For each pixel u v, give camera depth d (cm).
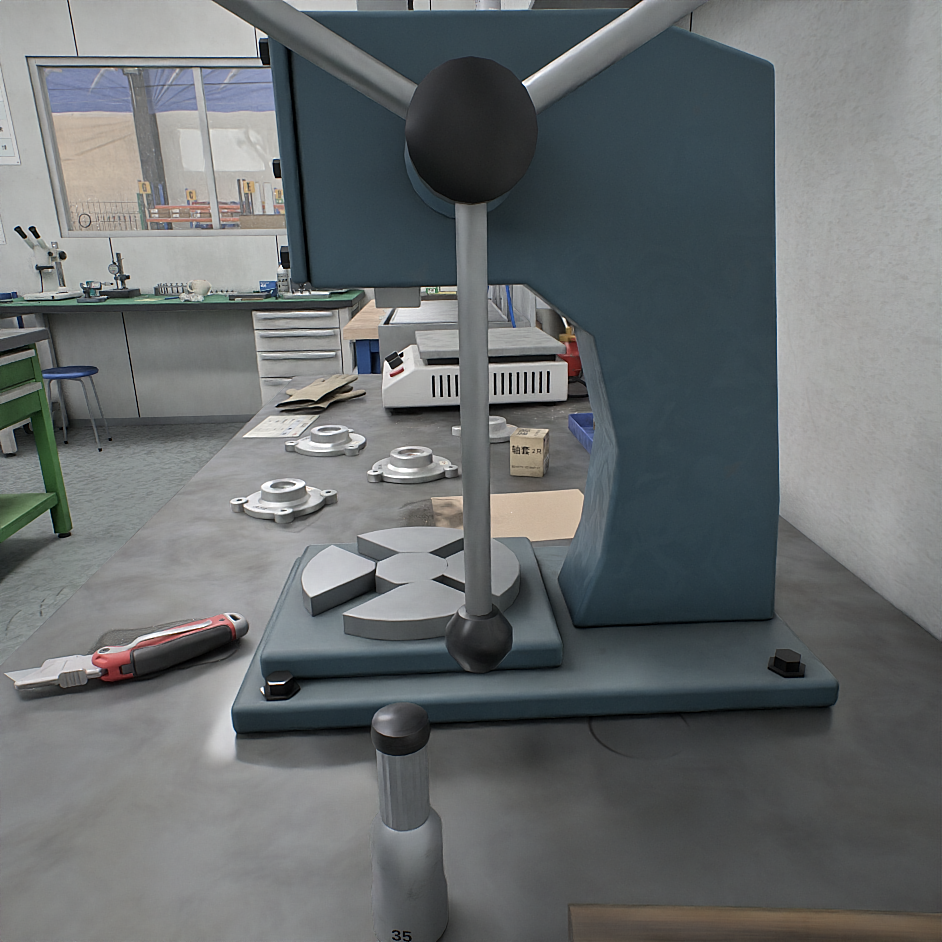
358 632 50.9
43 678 52.6
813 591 65.7
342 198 45.7
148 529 82.9
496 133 32.9
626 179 46.2
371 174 45.4
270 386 408.8
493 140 33.0
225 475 101.4
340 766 45.1
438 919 33.7
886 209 63.1
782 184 81.4
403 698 48.0
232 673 55.0
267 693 48.4
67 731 49.0
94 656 54.1
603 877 37.1
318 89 43.9
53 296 410.1
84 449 425.8
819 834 39.5
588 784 43.2
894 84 61.7
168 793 43.3
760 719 48.7
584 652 52.6
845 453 70.4
